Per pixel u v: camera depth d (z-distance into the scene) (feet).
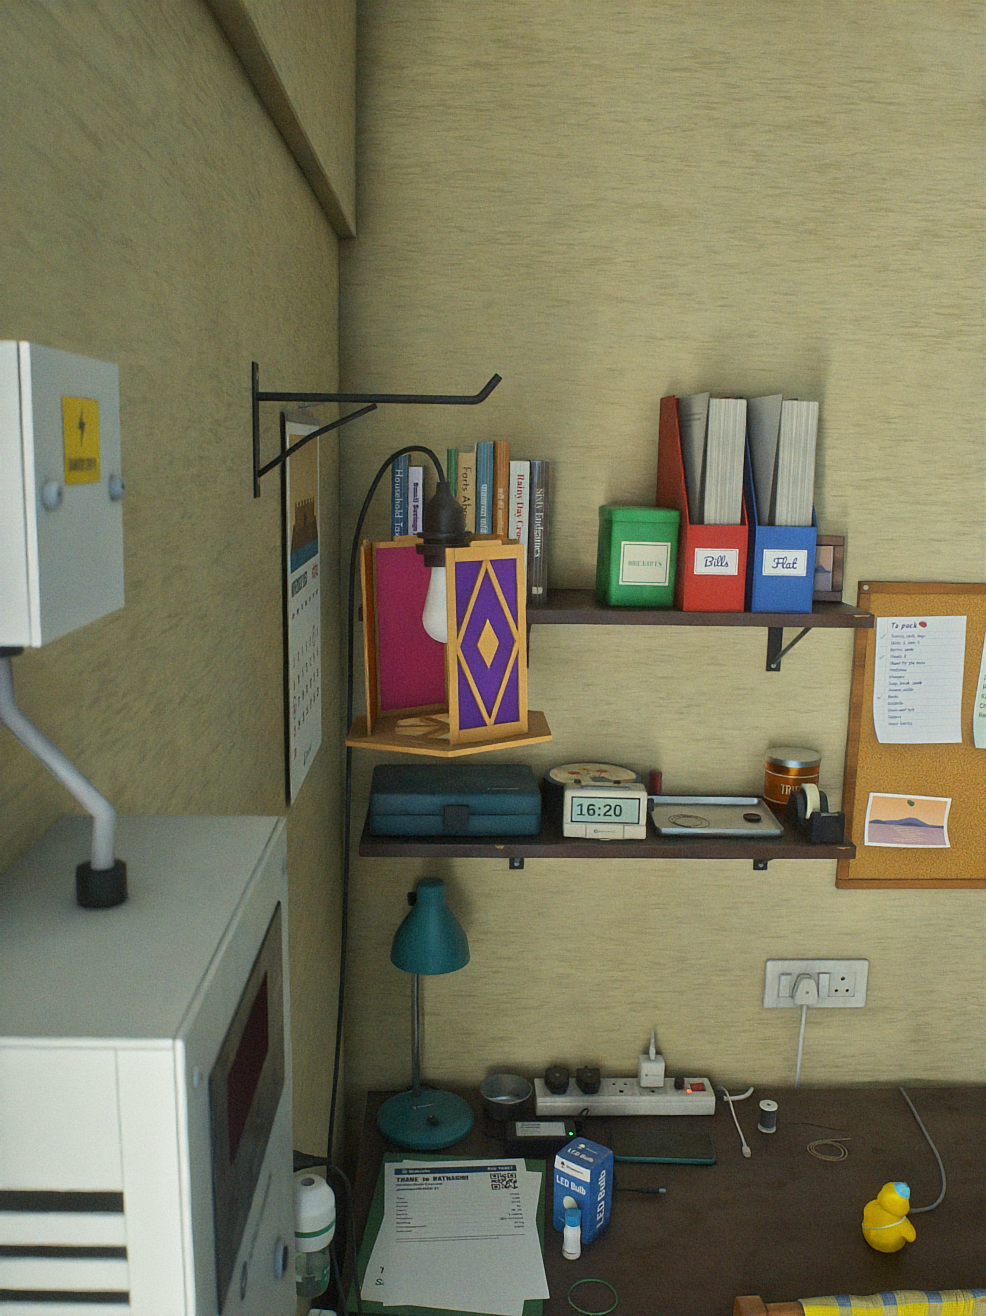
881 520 5.994
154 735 2.288
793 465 5.168
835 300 5.788
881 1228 5.043
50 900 1.427
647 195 5.670
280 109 3.497
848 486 5.957
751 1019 6.475
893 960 6.439
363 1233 5.148
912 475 5.957
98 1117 1.109
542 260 5.710
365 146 5.587
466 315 5.745
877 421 5.902
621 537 5.242
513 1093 6.254
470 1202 5.316
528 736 3.357
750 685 6.130
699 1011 6.456
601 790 5.440
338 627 5.889
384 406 5.812
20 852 1.578
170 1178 1.123
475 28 5.506
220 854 1.602
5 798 1.523
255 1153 1.482
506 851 5.394
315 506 4.689
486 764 5.975
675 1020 6.461
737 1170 5.656
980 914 6.407
